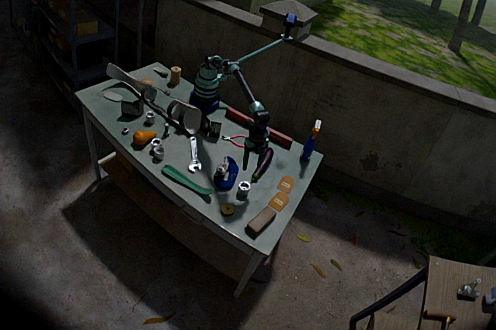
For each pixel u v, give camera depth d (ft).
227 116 4.458
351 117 5.584
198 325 2.214
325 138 5.947
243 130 4.194
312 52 5.811
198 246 3.372
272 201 2.909
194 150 3.474
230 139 3.884
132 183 4.238
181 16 7.717
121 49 9.757
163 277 2.941
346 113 5.632
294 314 2.653
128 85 4.533
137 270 2.907
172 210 3.946
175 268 3.183
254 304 2.792
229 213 2.584
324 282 3.333
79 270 2.434
